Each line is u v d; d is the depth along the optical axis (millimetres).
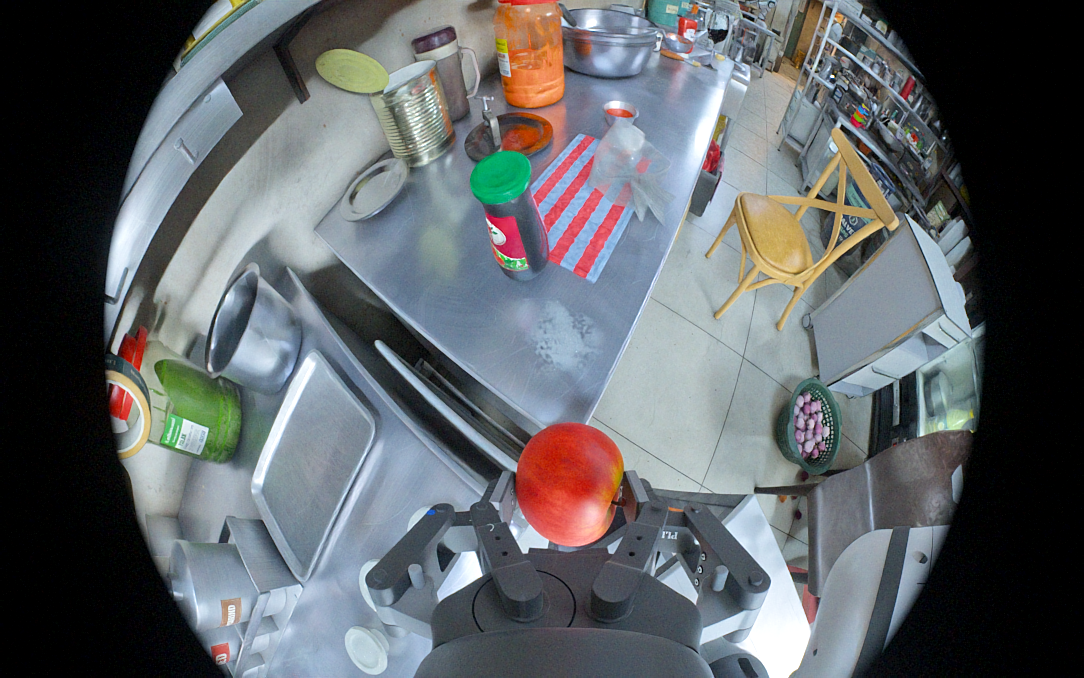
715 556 74
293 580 223
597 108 588
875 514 439
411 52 480
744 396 1114
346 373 360
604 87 643
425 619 60
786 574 210
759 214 926
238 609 121
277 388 342
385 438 322
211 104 82
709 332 1250
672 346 1238
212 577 108
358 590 239
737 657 170
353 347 525
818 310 1074
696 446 1058
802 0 3138
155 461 181
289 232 452
